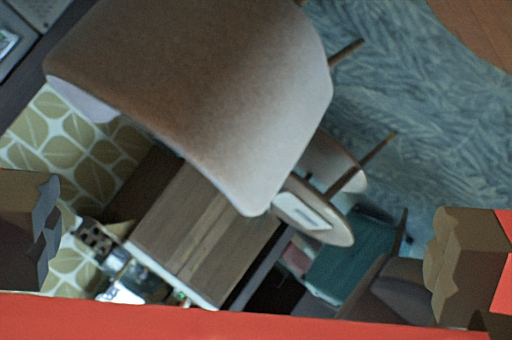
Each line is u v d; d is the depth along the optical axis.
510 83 1.957
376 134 2.829
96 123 4.472
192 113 1.681
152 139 4.719
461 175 2.666
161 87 1.685
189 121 1.678
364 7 2.083
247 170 1.812
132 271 4.692
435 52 2.055
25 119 4.216
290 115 1.885
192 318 0.085
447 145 2.523
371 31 2.175
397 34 2.098
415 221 3.442
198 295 4.598
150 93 1.680
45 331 0.080
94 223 4.061
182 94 1.683
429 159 2.721
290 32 1.798
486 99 2.103
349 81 2.568
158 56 1.715
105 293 4.442
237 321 0.085
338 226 2.676
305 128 2.019
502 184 2.519
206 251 4.482
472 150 2.437
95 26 1.814
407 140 2.696
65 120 4.355
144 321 0.083
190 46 1.718
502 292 0.121
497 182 2.530
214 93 1.701
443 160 2.651
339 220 2.593
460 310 0.125
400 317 3.387
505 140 2.240
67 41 1.839
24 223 0.119
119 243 4.158
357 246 3.619
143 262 4.352
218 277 4.630
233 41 1.732
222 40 1.728
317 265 3.667
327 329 0.085
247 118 1.750
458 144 2.464
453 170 2.672
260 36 1.754
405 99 2.420
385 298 3.200
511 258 0.117
